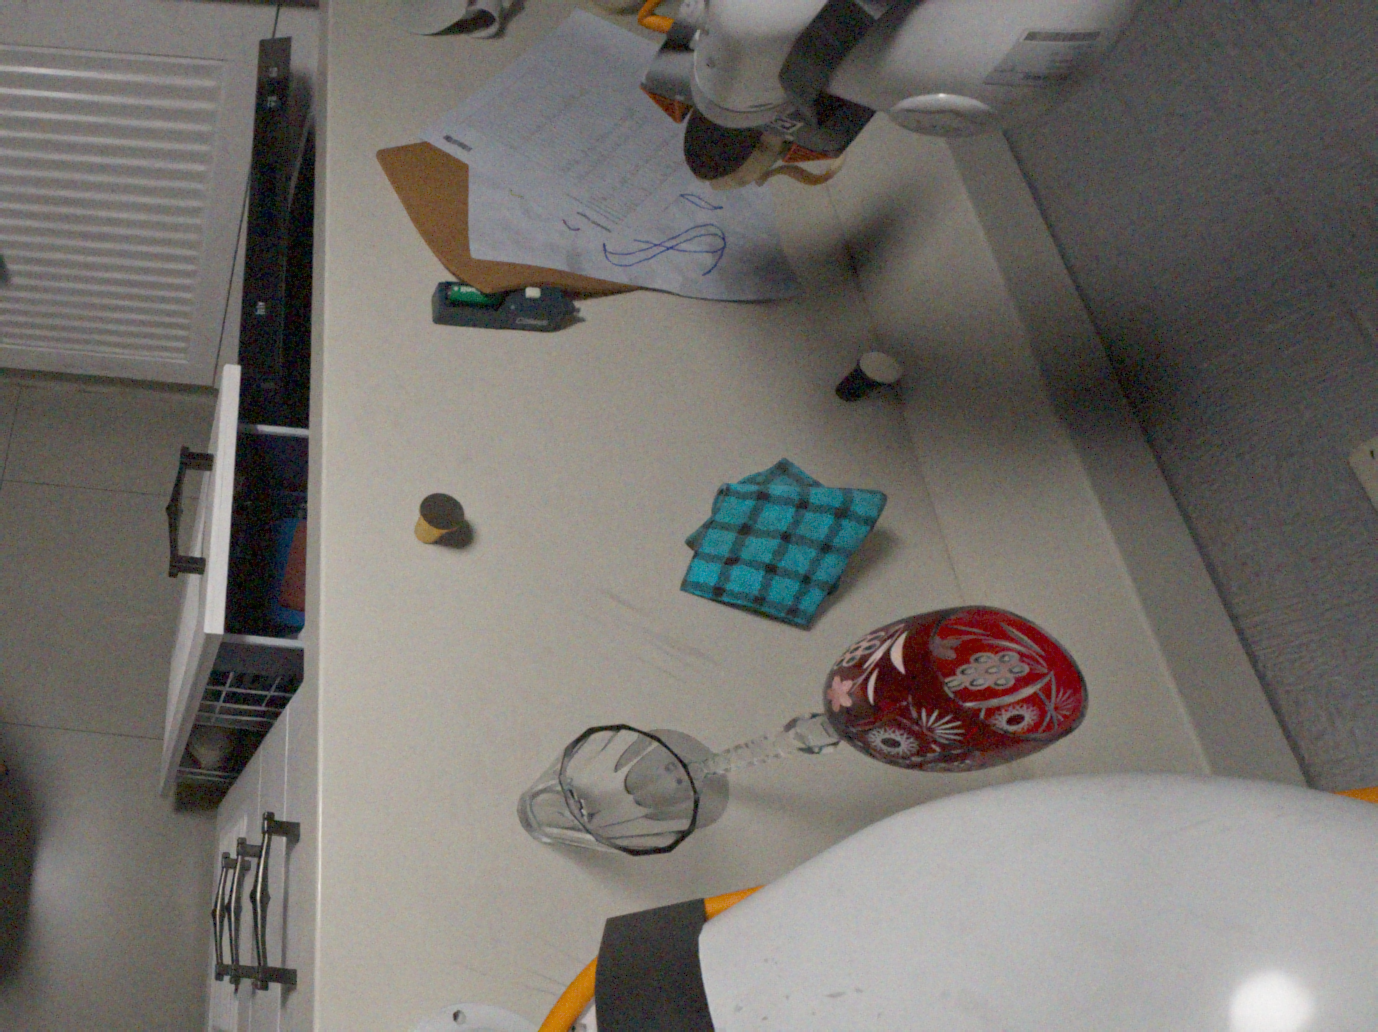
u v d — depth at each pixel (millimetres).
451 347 654
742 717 534
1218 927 100
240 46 983
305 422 1486
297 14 944
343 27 815
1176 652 454
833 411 632
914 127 306
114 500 1585
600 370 646
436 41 807
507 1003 465
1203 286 493
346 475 605
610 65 793
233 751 1230
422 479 604
